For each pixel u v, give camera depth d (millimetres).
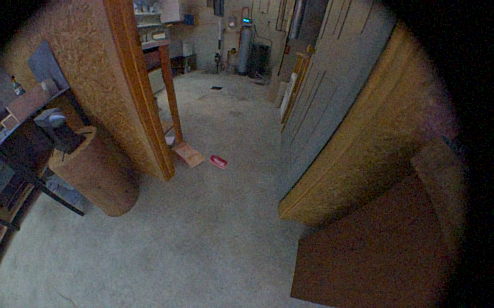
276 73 1570
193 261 798
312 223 867
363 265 310
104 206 804
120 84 452
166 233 885
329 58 441
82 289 631
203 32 2300
